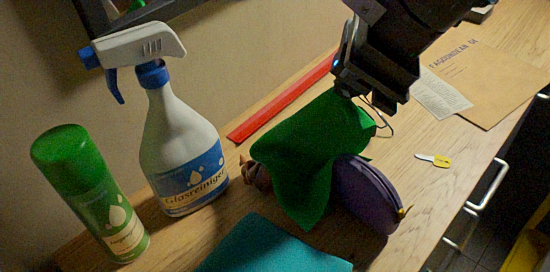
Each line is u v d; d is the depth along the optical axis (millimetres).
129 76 470
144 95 500
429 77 696
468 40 771
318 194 496
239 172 576
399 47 334
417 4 308
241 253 466
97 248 501
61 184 363
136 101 495
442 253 993
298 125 465
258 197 540
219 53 568
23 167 421
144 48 366
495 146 572
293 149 543
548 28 788
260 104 684
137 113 505
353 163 455
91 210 398
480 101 640
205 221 519
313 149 546
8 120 387
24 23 358
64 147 354
